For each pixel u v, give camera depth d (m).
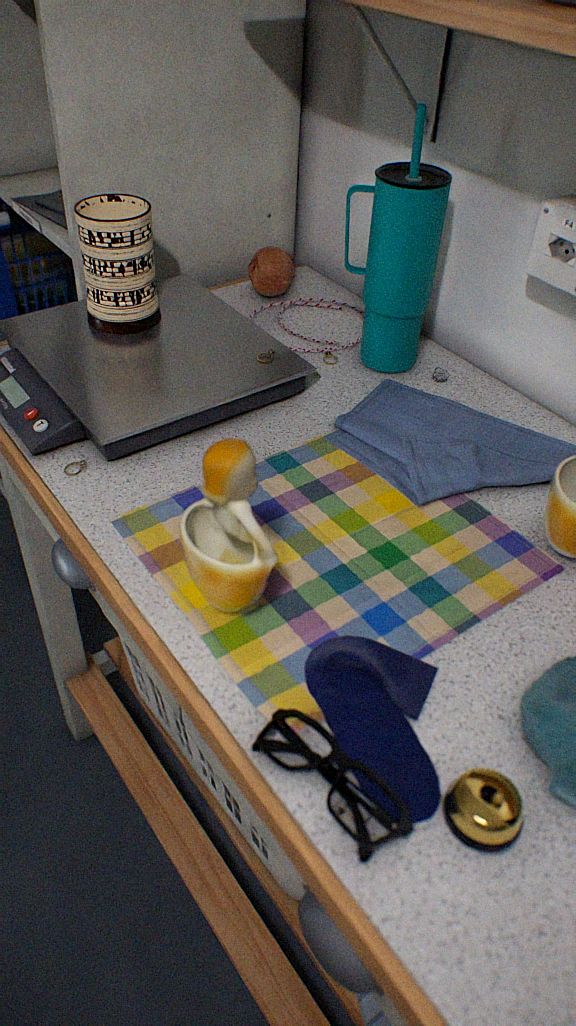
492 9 0.629
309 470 0.879
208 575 0.655
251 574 0.643
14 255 1.511
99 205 0.984
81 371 0.941
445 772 0.598
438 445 0.923
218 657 0.673
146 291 0.996
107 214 0.996
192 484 0.854
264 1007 1.052
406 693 0.650
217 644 0.684
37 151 1.329
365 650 0.675
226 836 1.449
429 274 0.961
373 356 1.039
